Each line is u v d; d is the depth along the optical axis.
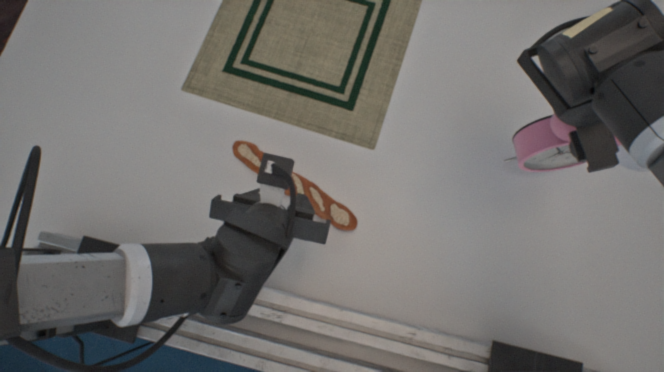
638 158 0.243
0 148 0.650
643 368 0.564
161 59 0.687
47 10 0.713
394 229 0.614
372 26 0.700
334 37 0.694
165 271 0.266
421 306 0.587
